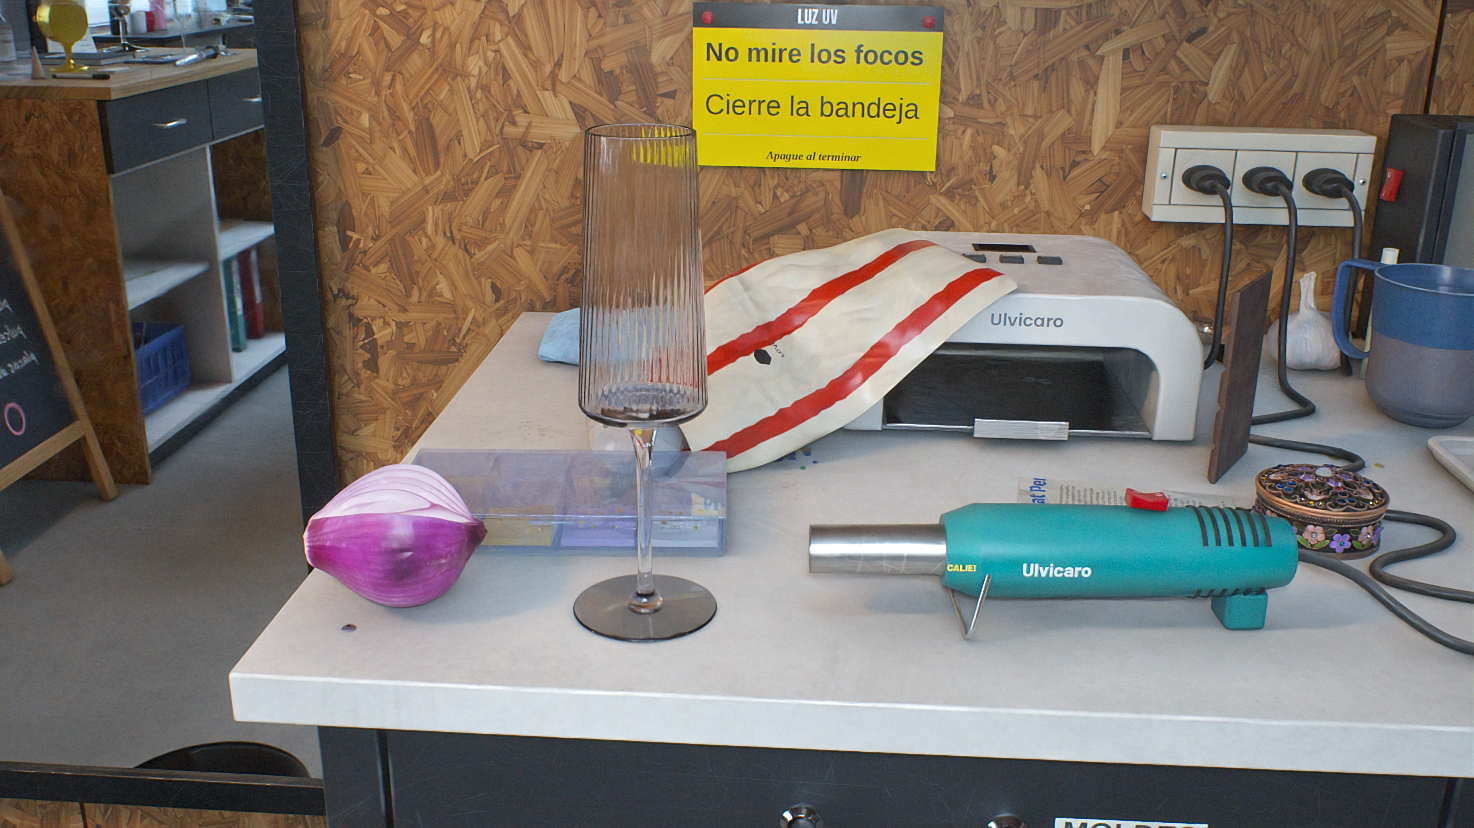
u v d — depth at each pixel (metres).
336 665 0.604
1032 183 1.119
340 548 0.625
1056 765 0.620
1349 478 0.739
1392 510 0.773
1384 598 0.635
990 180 1.120
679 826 0.643
